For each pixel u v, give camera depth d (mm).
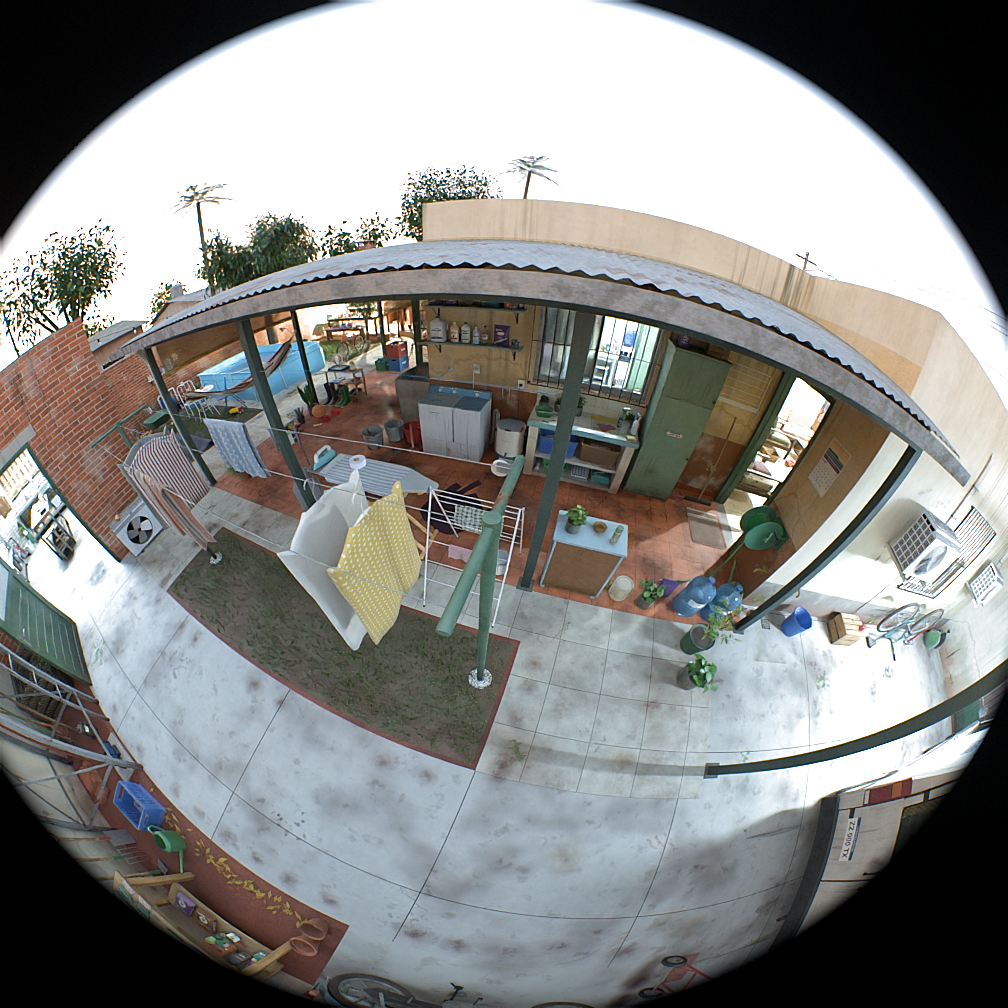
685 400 2595
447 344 3200
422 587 2658
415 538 3061
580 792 1428
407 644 2264
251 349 1708
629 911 587
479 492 3577
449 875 962
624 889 766
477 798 1424
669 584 2464
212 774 1188
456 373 3646
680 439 2896
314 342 6597
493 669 2141
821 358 548
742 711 1684
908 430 459
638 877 827
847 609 1945
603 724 1796
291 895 588
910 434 460
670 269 1404
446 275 804
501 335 3035
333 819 1191
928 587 1147
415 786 1466
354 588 937
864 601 1772
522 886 892
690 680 1852
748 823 916
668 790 1337
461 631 2368
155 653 1791
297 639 2198
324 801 1284
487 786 1491
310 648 2156
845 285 1009
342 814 1234
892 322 659
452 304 2935
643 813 1237
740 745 1468
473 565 670
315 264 1763
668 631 2324
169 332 1249
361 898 720
